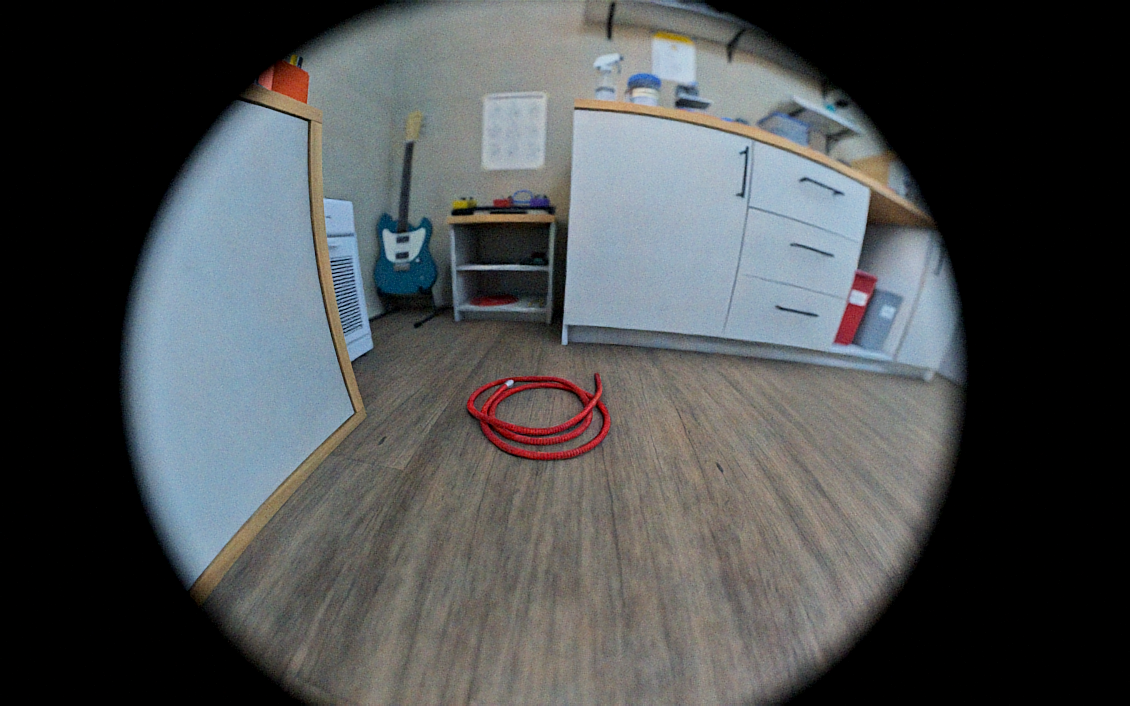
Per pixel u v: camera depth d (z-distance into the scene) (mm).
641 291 818
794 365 876
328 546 259
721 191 646
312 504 310
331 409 419
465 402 590
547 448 467
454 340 954
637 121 581
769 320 810
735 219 678
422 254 1137
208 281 186
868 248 889
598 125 599
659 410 583
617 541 305
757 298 782
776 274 735
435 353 840
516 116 1005
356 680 136
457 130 1046
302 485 336
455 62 859
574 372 746
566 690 154
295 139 237
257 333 265
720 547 283
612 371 760
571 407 588
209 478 192
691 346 946
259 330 268
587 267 800
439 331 1049
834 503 311
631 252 766
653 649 184
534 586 252
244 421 250
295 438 337
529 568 272
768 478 384
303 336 347
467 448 457
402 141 1070
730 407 596
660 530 316
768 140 535
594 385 681
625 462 437
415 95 946
